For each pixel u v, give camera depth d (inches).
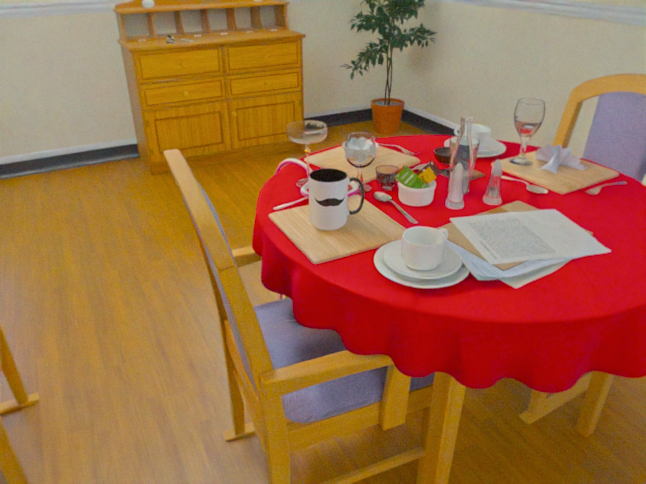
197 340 81.17
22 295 92.13
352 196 53.56
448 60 157.42
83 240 109.61
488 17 139.83
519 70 134.66
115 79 143.14
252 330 37.56
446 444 45.05
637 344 38.36
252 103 144.96
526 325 36.24
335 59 169.89
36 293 92.65
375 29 156.74
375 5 154.23
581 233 46.90
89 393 71.49
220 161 148.69
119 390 71.97
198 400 70.30
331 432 46.23
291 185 57.49
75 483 59.25
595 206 52.24
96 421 67.19
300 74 147.90
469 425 66.16
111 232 112.62
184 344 80.36
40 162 143.26
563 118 72.64
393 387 44.70
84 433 65.50
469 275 41.41
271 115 149.06
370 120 184.11
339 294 40.75
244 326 37.14
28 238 110.59
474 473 60.04
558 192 55.14
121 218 118.49
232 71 138.76
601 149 67.95
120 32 135.22
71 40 134.52
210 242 33.79
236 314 36.42
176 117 137.09
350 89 176.95
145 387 72.45
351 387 46.22
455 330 37.27
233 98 142.01
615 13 108.07
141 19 139.07
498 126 145.48
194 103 137.86
